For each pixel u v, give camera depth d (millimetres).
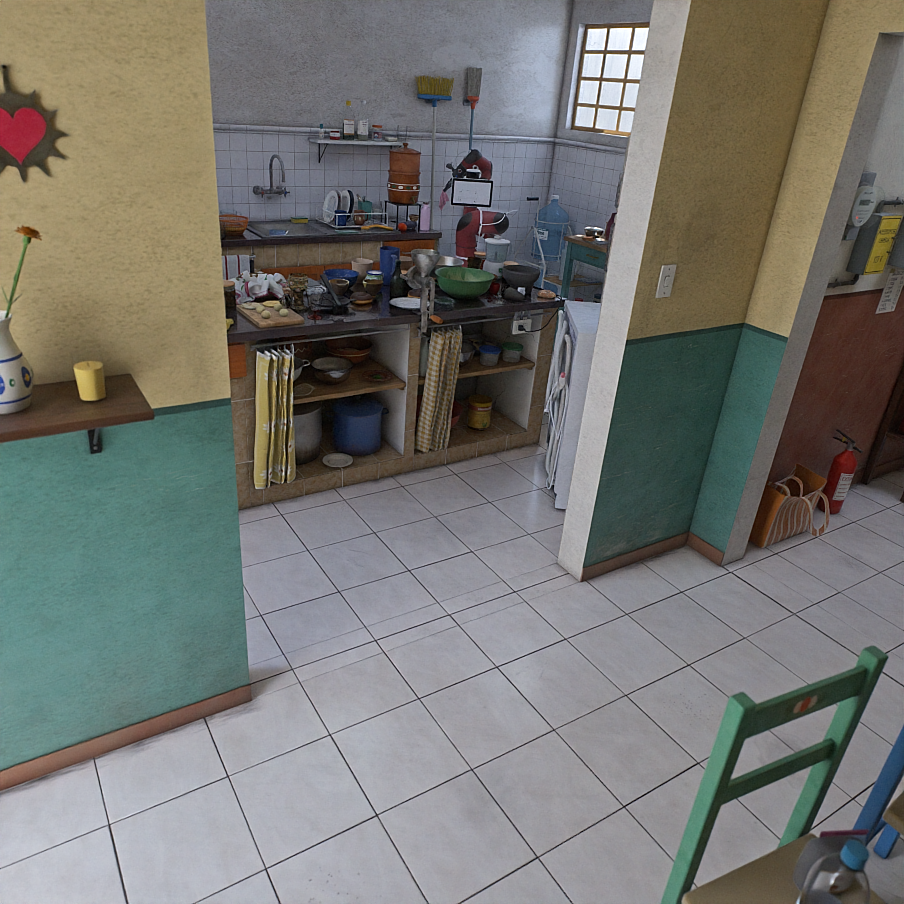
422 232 5069
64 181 1477
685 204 2438
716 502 3169
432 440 3766
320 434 3598
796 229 2636
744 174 2529
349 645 2596
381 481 3675
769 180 2611
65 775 2045
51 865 1815
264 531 3200
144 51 1456
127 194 1547
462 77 5366
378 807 2026
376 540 3201
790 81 2457
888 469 4192
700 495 3237
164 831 1917
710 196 2485
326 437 3850
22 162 1423
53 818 1927
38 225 1485
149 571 1952
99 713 2057
